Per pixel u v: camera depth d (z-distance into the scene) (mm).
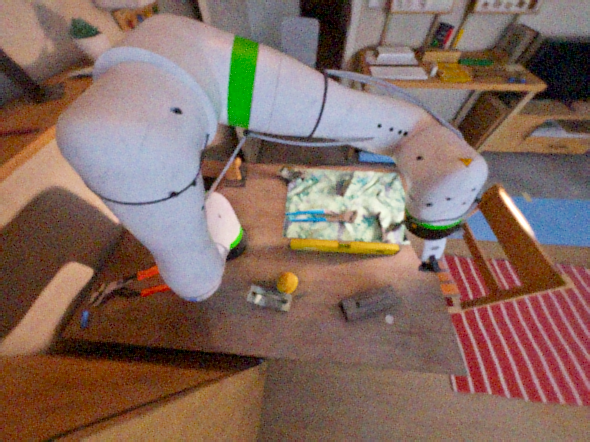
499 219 752
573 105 1863
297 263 732
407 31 1698
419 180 330
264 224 826
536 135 1958
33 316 571
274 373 1144
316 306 650
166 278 385
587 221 1682
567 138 1938
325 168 1004
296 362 1171
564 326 1250
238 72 268
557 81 1679
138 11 833
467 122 2208
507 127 1895
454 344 588
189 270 363
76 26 550
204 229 318
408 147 358
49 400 239
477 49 1760
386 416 1040
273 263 733
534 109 1834
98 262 742
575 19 1564
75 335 613
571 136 1939
